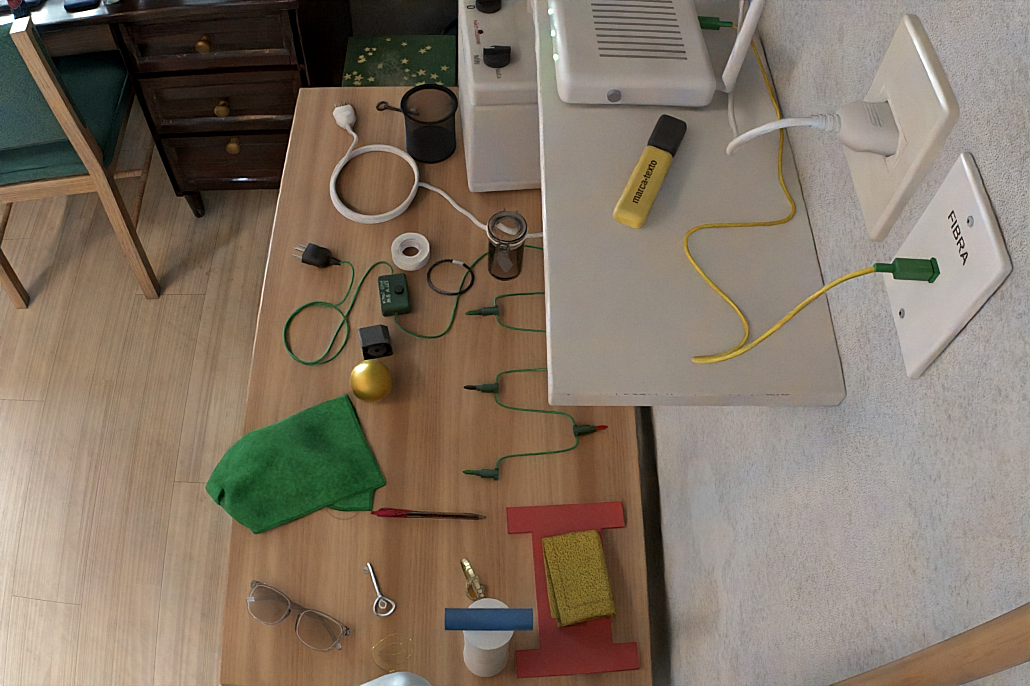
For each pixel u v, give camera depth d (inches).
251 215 86.20
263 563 41.46
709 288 23.10
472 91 44.74
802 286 23.32
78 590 66.79
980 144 14.97
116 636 65.25
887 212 18.72
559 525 43.05
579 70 24.98
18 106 56.35
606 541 43.01
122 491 71.45
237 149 74.26
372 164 53.77
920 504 17.52
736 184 24.93
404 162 53.95
